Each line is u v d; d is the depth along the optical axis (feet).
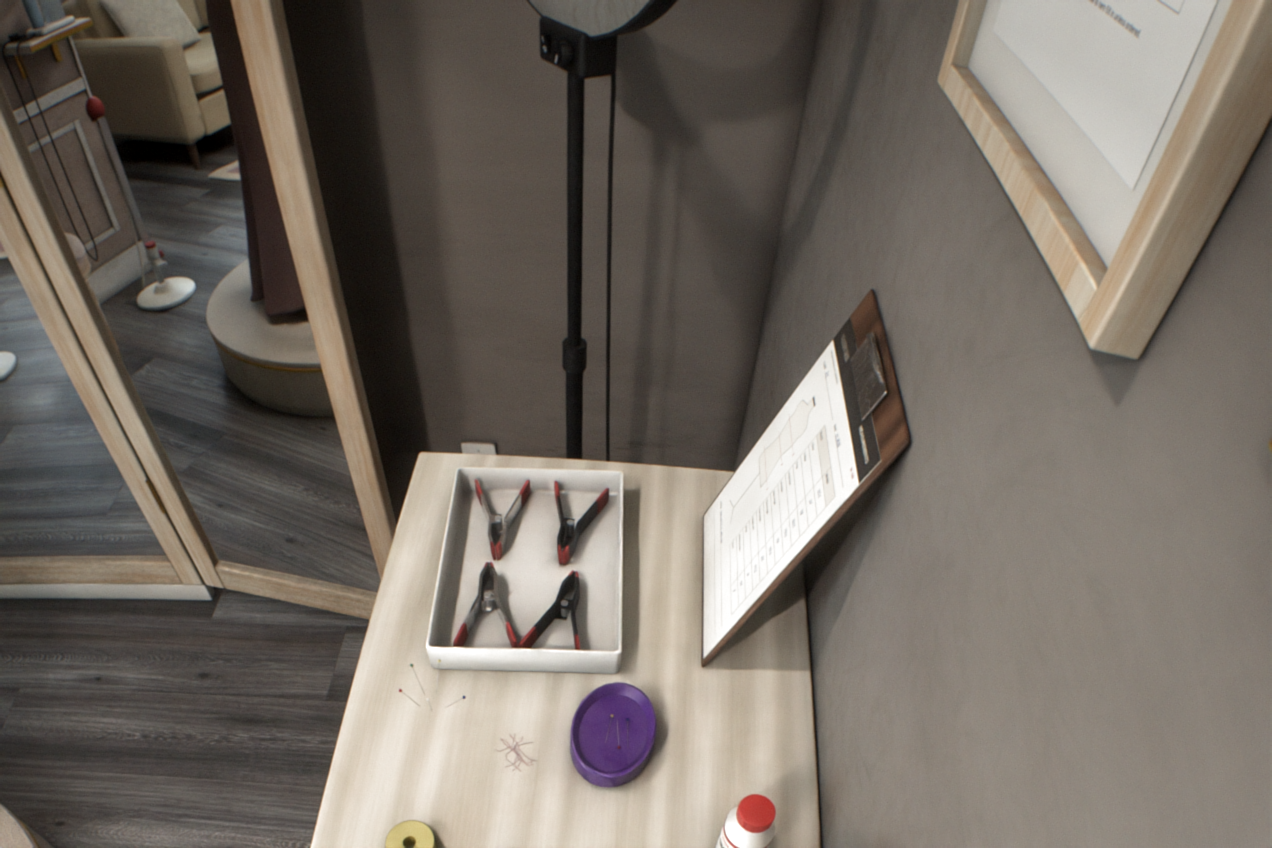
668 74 3.081
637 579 2.832
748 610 2.418
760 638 2.734
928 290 1.680
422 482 3.029
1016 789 1.248
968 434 1.474
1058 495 1.136
